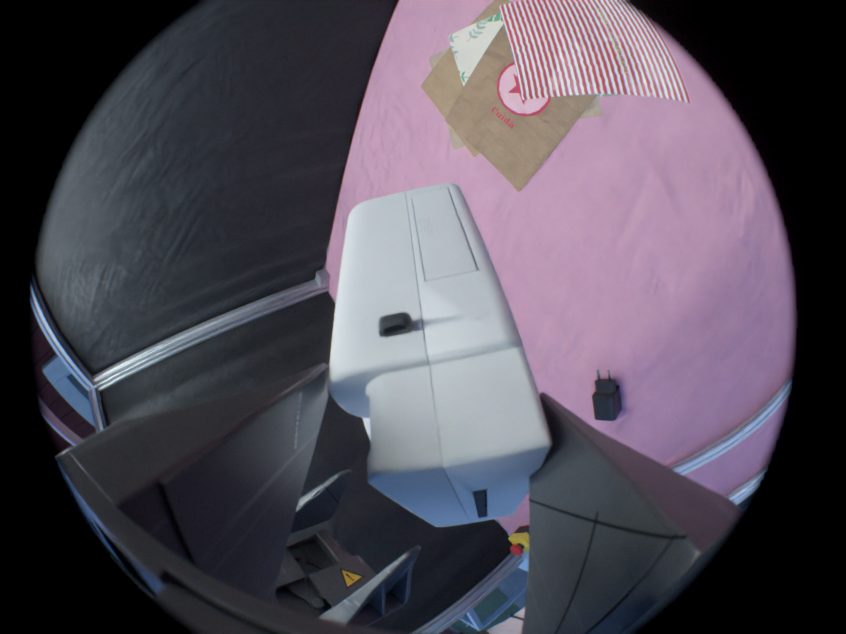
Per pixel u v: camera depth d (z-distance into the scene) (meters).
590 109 0.314
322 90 0.556
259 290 0.965
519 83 0.366
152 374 0.759
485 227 0.538
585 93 0.303
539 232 0.462
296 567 0.187
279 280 0.990
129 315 0.629
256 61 0.406
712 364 0.295
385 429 0.075
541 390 0.567
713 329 0.285
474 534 0.811
